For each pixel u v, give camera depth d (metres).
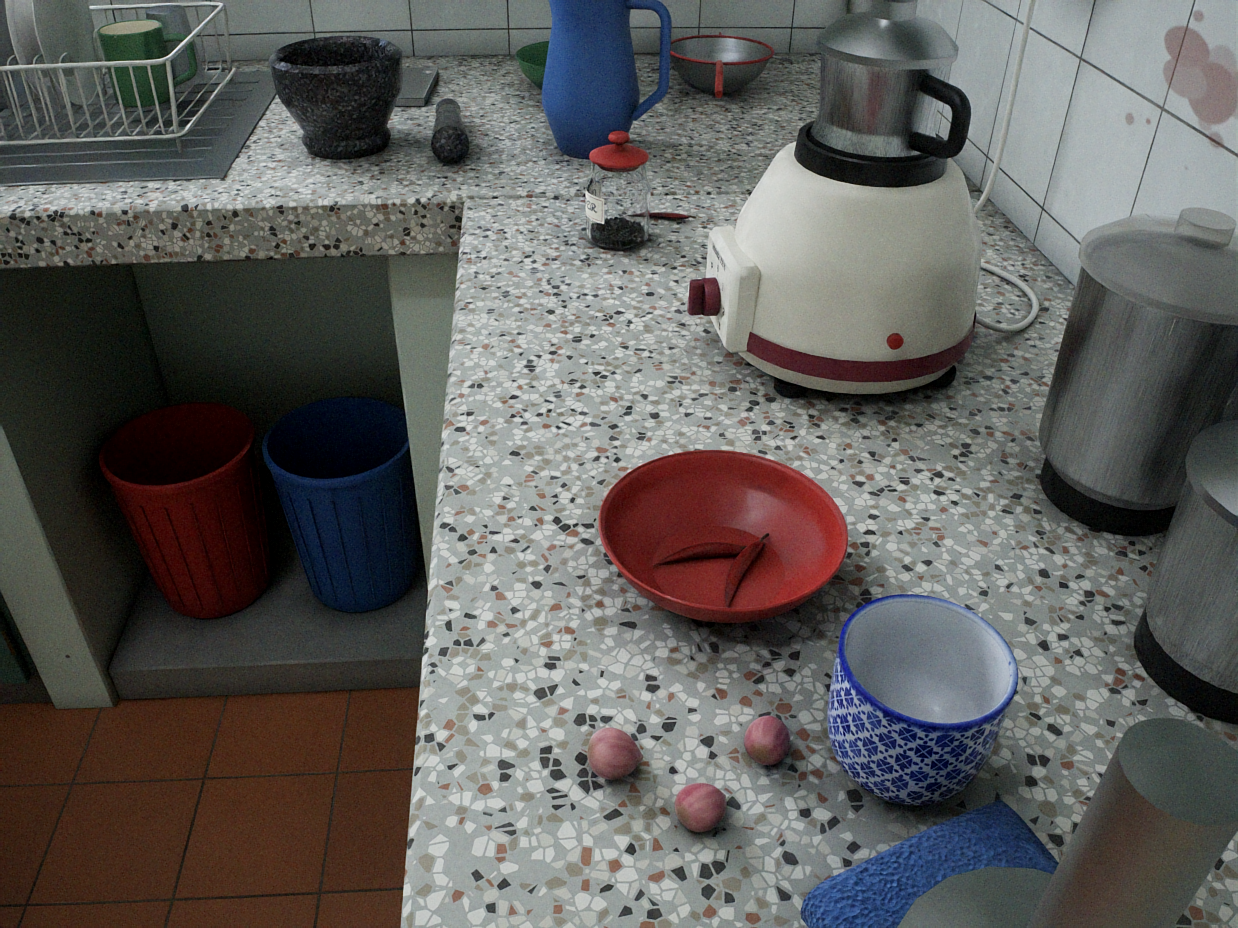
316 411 1.676
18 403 1.347
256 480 1.632
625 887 0.467
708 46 1.622
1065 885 0.134
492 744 0.532
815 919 0.428
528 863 0.476
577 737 0.536
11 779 1.506
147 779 1.514
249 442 1.578
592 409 0.787
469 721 0.543
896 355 0.763
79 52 1.311
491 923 0.451
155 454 1.672
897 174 0.722
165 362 1.882
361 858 1.418
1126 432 0.622
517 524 0.676
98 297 1.617
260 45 1.561
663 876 0.472
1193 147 0.781
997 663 0.492
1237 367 0.581
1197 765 0.120
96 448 1.592
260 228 1.126
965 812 0.501
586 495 0.702
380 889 1.380
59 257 1.123
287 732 1.593
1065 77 0.968
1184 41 0.779
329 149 1.207
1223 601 0.510
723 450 0.677
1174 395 0.595
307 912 1.350
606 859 0.478
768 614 0.571
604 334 0.882
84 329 1.561
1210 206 0.765
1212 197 0.762
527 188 1.149
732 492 0.678
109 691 1.602
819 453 0.745
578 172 1.191
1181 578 0.532
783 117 1.369
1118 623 0.608
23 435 1.357
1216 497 0.494
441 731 0.538
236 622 1.680
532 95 1.432
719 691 0.563
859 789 0.512
